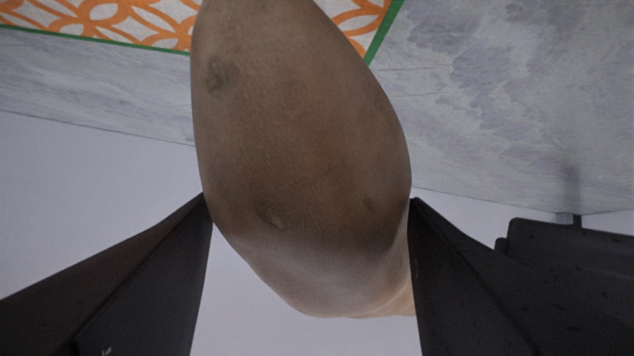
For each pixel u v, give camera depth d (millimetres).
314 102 86
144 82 395
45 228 499
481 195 707
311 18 86
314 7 88
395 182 110
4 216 487
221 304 553
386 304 155
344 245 104
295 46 83
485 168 561
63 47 344
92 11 287
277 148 87
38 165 508
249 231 102
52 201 506
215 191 101
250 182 92
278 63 83
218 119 88
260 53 82
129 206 535
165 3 271
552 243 109
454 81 342
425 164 567
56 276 78
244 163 90
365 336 615
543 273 108
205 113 91
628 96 341
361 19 270
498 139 456
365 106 95
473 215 725
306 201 93
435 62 317
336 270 110
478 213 729
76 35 319
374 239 110
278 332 572
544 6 247
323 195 94
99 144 537
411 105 393
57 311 68
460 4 252
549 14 254
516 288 79
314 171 91
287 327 577
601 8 245
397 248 135
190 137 542
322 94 87
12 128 506
